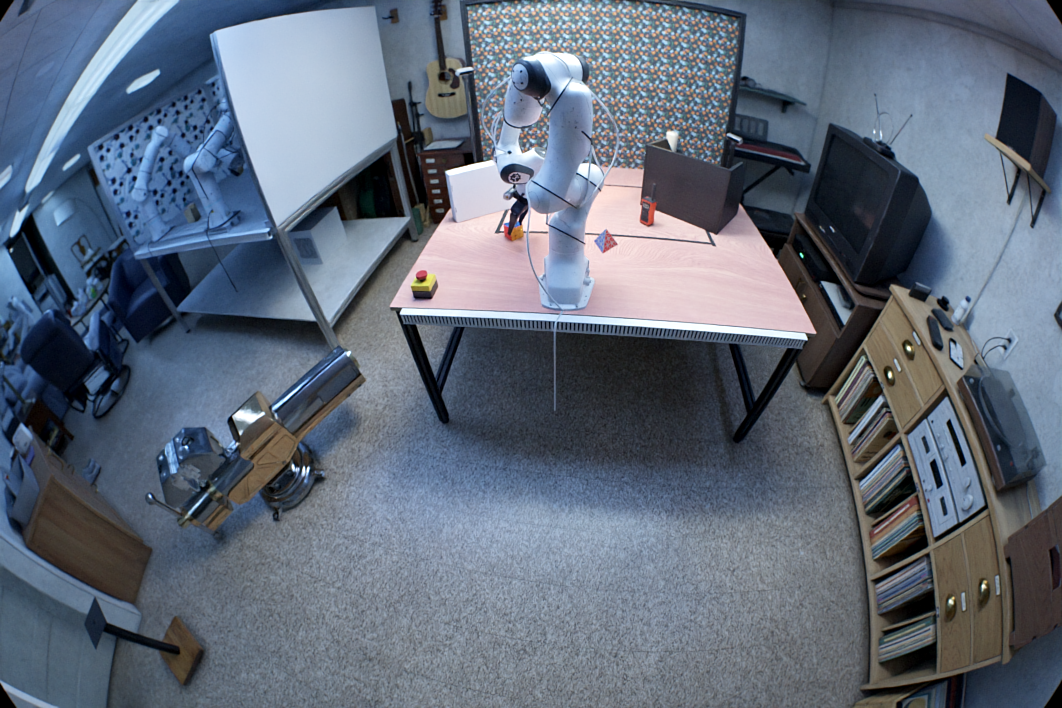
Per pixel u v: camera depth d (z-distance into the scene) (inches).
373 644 41.89
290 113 52.09
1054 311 13.95
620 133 72.15
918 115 38.74
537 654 41.56
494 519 56.14
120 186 57.57
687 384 71.92
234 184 87.80
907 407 38.71
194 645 33.78
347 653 40.41
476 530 54.95
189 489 40.98
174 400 74.45
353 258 94.30
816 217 61.88
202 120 80.58
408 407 71.71
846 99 63.67
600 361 77.30
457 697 37.07
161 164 70.53
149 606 37.23
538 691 37.72
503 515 56.56
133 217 65.61
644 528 53.50
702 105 63.76
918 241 44.41
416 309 47.38
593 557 51.10
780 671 33.98
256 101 43.41
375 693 36.49
